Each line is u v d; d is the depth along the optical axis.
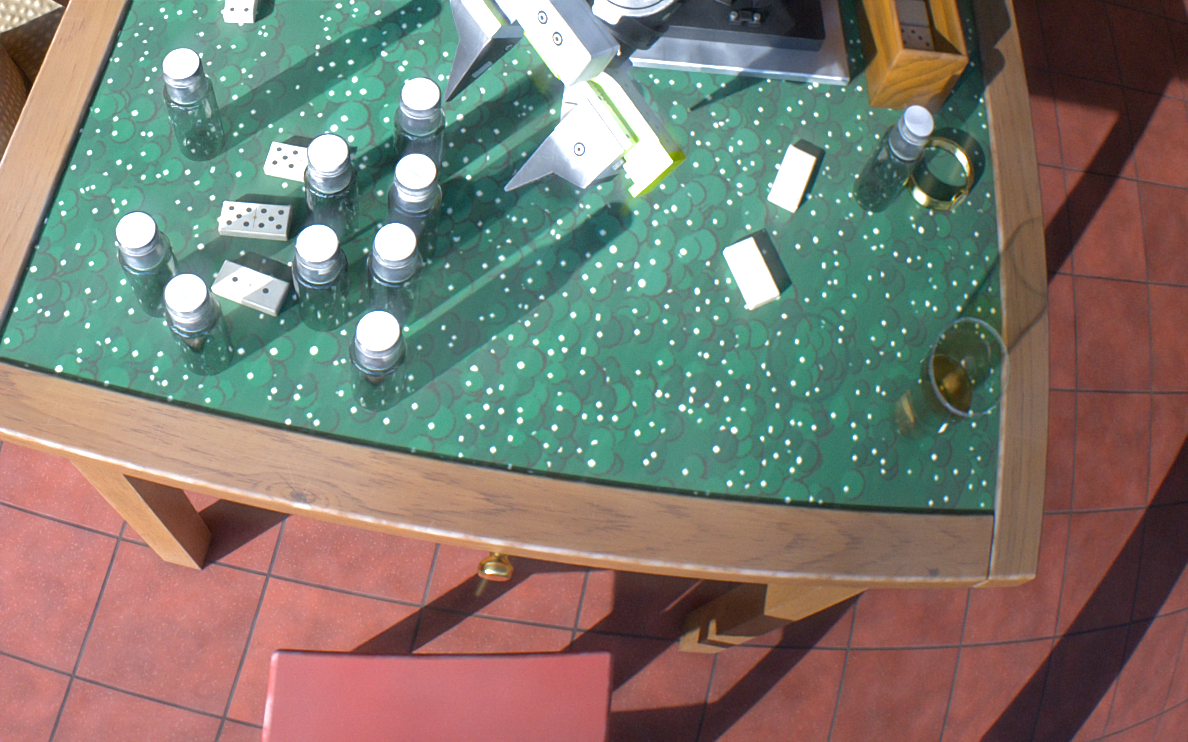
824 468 0.592
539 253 0.725
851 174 0.708
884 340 0.631
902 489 0.567
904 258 0.661
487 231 0.742
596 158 0.589
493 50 0.660
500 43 0.657
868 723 0.993
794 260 0.682
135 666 1.259
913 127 0.615
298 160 0.790
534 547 0.607
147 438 0.693
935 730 0.947
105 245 0.786
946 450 0.572
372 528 0.651
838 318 0.649
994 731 0.903
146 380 0.721
